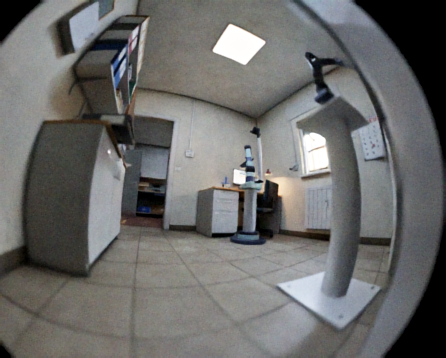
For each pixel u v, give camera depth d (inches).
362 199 46.79
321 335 8.42
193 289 25.39
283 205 103.21
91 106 41.68
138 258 39.27
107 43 26.19
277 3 22.52
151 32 50.80
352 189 16.60
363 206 45.87
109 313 14.03
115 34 25.37
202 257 46.75
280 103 105.88
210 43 60.79
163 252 48.70
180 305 19.61
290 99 94.58
